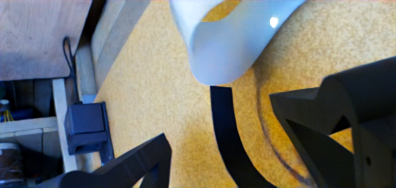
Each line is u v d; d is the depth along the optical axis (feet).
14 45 1.892
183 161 0.985
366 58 0.433
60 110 3.050
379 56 0.414
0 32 1.654
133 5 1.570
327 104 0.194
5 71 2.203
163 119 1.045
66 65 2.569
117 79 1.384
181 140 0.968
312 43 0.508
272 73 0.604
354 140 0.173
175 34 0.875
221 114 0.584
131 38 1.164
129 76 1.245
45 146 3.640
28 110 4.643
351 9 0.427
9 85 3.661
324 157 0.294
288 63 0.564
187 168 0.973
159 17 0.938
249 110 0.685
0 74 2.212
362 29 0.423
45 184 0.199
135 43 1.137
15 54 2.019
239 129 0.728
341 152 0.292
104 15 2.048
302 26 0.515
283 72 0.580
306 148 0.308
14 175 2.919
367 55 0.430
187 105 0.897
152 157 0.356
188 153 0.948
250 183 0.518
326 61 0.495
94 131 1.562
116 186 0.264
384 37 0.398
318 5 0.474
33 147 3.486
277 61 0.585
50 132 3.113
